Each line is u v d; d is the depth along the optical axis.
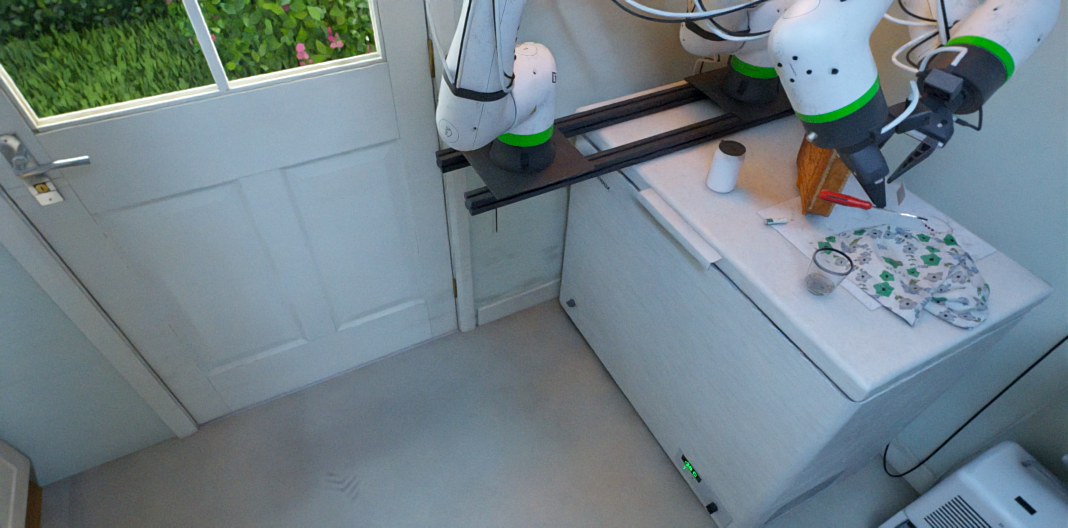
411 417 1.856
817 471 1.342
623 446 1.798
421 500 1.673
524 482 1.714
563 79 1.539
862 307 1.092
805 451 1.175
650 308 1.551
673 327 1.476
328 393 1.911
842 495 1.702
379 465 1.743
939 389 1.337
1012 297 1.115
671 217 1.286
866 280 1.122
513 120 1.125
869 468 1.761
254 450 1.770
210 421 1.832
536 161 1.274
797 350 1.100
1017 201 1.242
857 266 1.144
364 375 1.961
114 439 1.688
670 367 1.556
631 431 1.834
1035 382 1.328
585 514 1.653
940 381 1.260
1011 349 1.352
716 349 1.335
